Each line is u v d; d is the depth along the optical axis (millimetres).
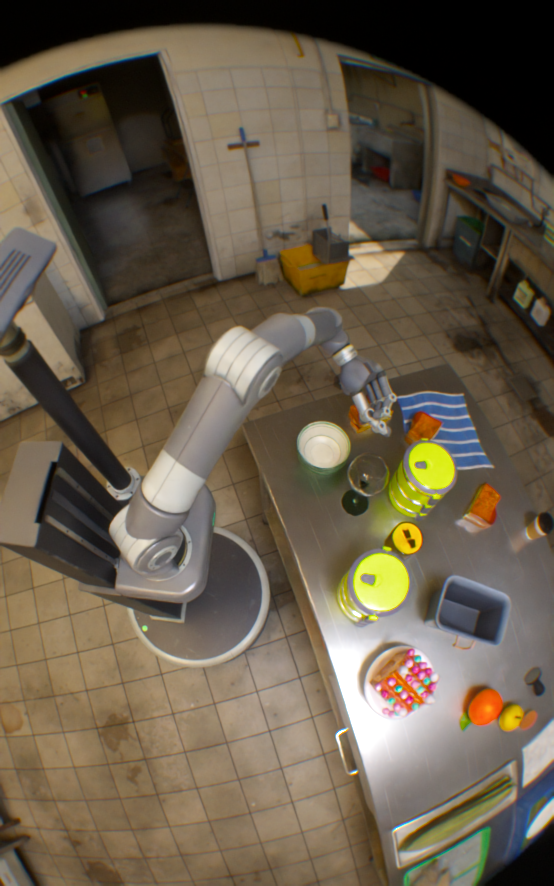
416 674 650
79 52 622
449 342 2114
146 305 2670
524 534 864
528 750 596
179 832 1350
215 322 2468
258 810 1351
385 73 1445
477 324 2142
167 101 3053
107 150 3250
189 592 838
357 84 2182
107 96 2740
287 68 982
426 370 1126
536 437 1753
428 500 814
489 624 740
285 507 1037
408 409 1081
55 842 1361
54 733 1636
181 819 1381
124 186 3960
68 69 772
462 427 1026
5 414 2383
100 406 2349
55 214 1819
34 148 1420
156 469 666
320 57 802
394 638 853
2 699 1741
